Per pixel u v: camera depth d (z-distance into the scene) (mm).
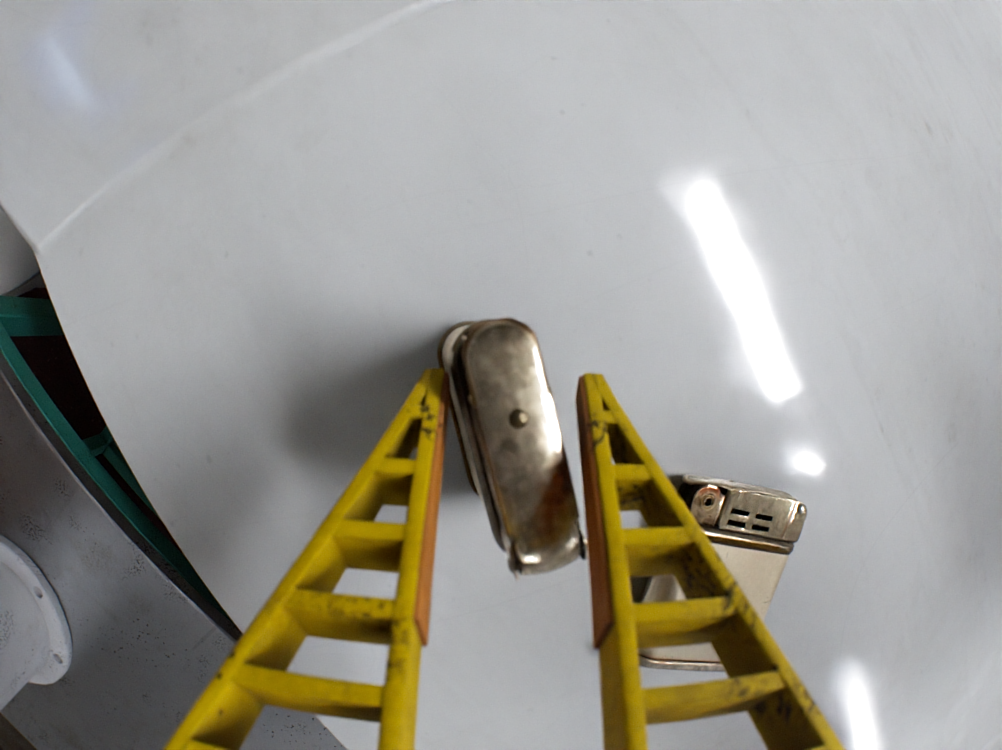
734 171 187
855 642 216
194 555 164
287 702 70
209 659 285
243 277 162
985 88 216
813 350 197
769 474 197
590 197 178
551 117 174
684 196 184
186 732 56
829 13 192
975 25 215
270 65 153
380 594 176
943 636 233
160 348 159
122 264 154
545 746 191
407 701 68
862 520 209
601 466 99
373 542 87
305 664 173
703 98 183
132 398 158
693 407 189
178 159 155
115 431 157
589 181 178
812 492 202
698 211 185
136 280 156
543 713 189
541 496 106
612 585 81
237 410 165
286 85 159
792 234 192
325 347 168
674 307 186
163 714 280
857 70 195
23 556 253
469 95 170
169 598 279
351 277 168
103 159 140
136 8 106
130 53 117
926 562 221
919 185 205
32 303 336
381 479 99
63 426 287
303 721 297
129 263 155
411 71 166
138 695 276
